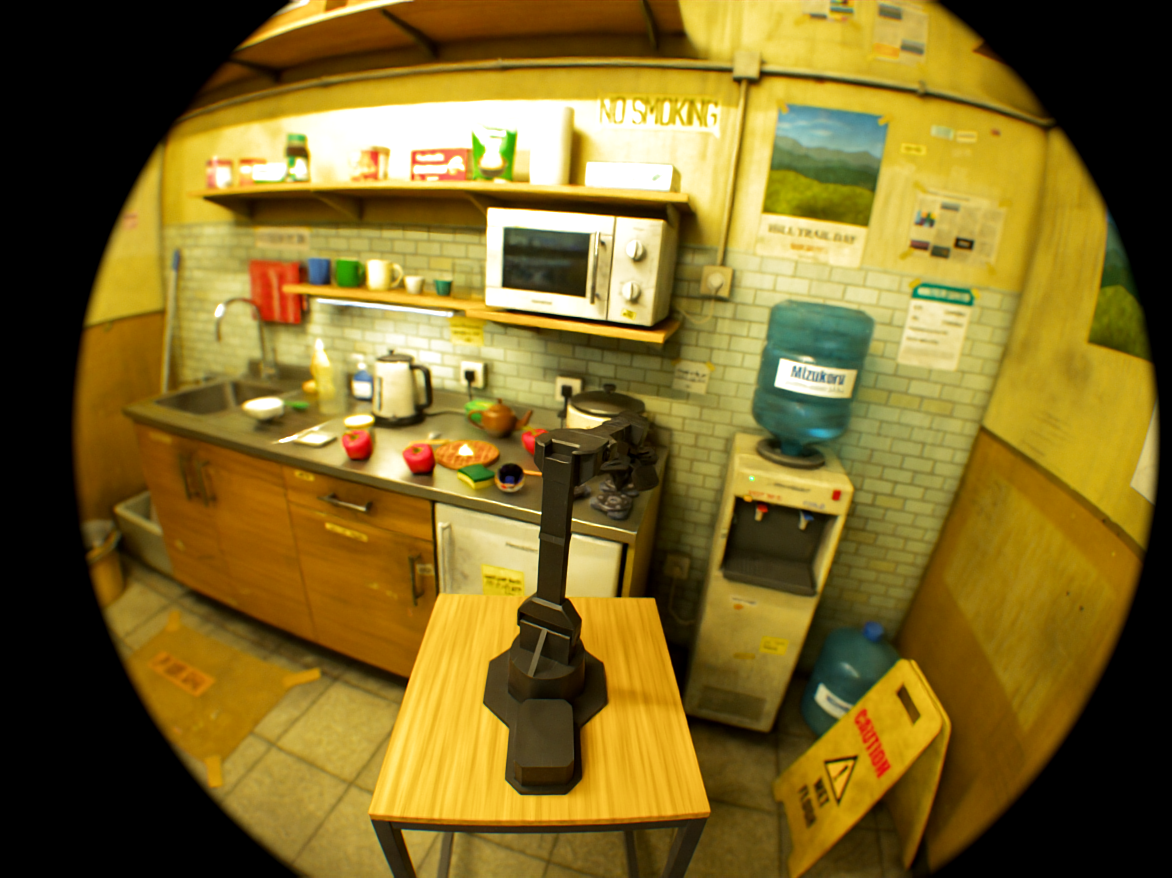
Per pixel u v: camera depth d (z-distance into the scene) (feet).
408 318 5.507
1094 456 2.771
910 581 5.084
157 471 4.913
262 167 4.664
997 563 3.717
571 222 3.588
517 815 1.897
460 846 3.567
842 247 4.211
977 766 3.209
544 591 2.347
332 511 4.302
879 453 4.732
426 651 2.719
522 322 3.878
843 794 3.449
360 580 4.517
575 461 2.090
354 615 4.726
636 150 4.359
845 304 4.368
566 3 3.489
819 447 4.716
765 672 4.636
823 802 3.609
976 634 3.784
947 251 3.992
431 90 4.585
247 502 4.601
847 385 3.728
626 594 3.873
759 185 4.214
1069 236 3.208
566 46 4.173
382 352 5.745
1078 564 2.744
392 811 1.824
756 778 4.437
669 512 5.517
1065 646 2.666
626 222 3.495
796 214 4.215
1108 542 2.486
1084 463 2.868
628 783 2.096
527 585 3.965
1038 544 3.231
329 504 4.282
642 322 3.709
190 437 4.537
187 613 5.432
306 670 5.031
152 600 5.468
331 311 5.736
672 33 3.879
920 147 3.772
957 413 4.418
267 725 4.281
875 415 4.624
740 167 4.201
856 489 4.908
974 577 4.021
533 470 4.308
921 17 3.367
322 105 4.891
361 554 4.390
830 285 4.347
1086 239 2.973
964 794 3.228
